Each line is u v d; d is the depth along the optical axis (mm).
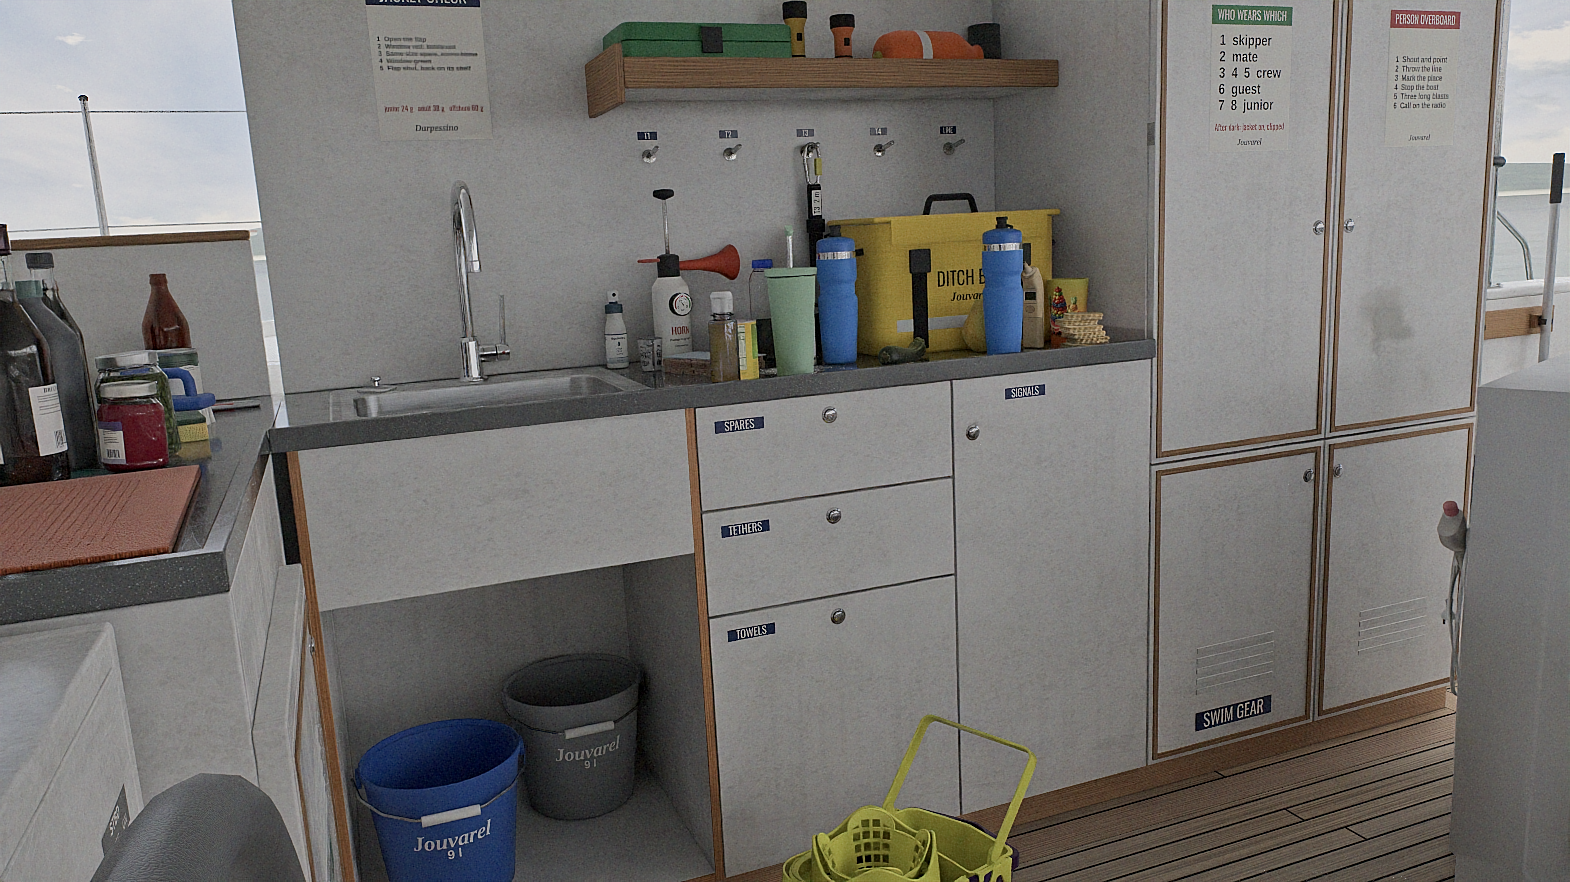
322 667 1639
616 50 1935
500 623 2275
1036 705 2131
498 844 1873
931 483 1970
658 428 1770
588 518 1751
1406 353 2345
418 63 2045
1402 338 2334
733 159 2285
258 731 952
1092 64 2165
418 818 1789
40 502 1172
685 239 2280
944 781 2080
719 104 2262
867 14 2348
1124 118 2098
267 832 371
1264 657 2328
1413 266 2313
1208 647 2266
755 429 1831
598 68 2050
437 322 2128
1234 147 2097
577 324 2226
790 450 1860
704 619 1851
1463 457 2457
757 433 1834
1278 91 2115
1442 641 2525
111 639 855
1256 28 2074
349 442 1592
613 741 2123
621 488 1763
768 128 2308
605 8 2151
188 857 246
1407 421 2377
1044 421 2037
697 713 1925
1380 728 2522
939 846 1744
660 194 2140
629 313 2261
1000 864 1594
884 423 1917
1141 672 2214
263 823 359
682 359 2065
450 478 1664
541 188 2160
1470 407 2436
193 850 251
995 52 2387
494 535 1701
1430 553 2466
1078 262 2277
